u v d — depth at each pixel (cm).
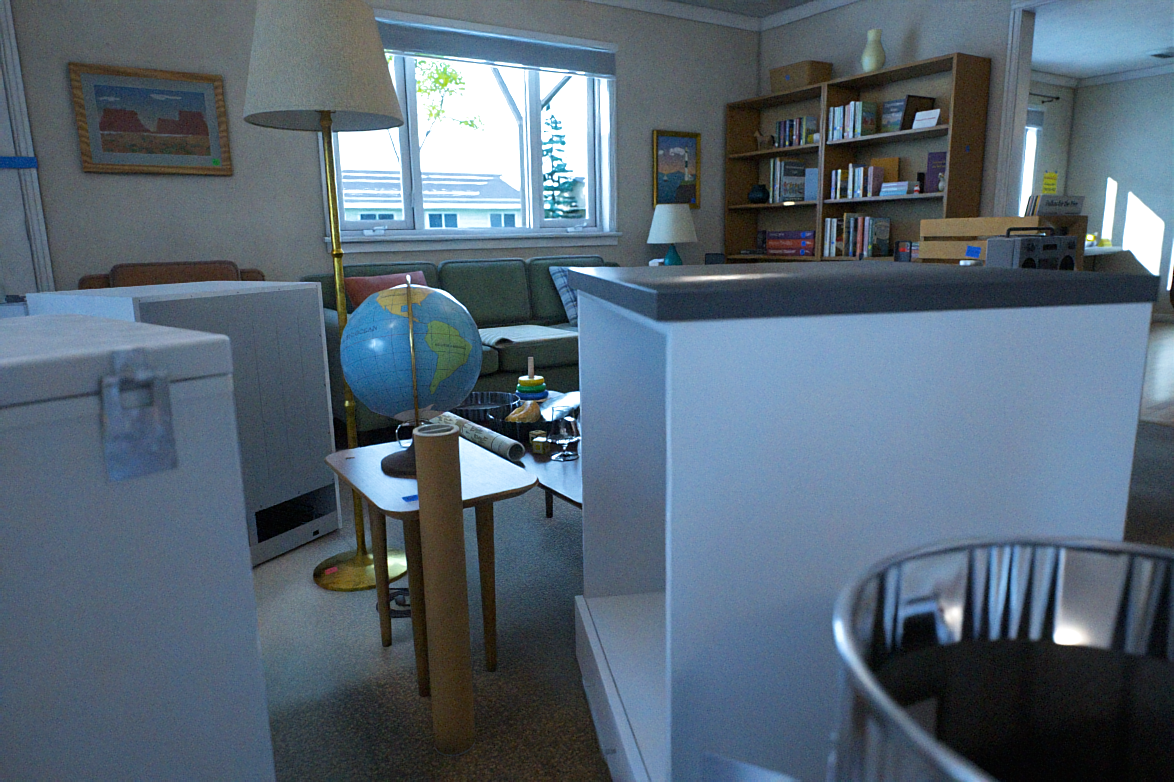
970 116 404.7
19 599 76.2
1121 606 56.4
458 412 221.9
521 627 187.2
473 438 195.6
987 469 84.8
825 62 478.8
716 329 76.4
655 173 505.2
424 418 159.3
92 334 92.7
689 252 535.5
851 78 444.4
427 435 129.0
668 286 81.8
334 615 195.1
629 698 112.3
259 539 243.2
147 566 85.3
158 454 84.6
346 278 379.1
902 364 80.6
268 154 377.1
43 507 77.0
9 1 313.3
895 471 82.9
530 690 161.1
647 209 509.7
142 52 342.2
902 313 79.4
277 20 179.0
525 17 440.7
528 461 182.0
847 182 466.1
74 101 329.2
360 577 212.2
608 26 471.8
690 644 82.8
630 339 135.4
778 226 544.9
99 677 82.8
